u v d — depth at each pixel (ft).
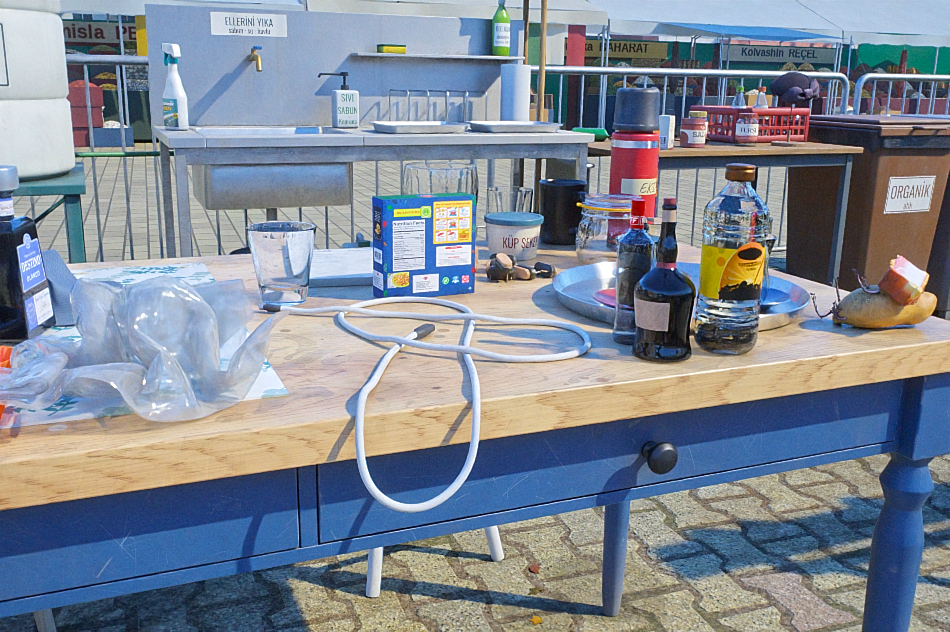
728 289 3.087
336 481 2.706
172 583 2.590
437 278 3.901
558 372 2.949
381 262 3.787
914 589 3.799
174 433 2.397
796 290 3.911
